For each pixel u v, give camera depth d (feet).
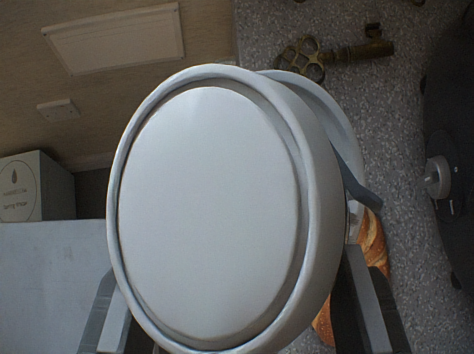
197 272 0.273
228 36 2.413
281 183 0.264
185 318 0.275
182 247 0.277
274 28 1.486
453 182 1.206
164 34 2.206
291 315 0.261
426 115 1.375
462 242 1.217
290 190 0.262
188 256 0.276
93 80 2.626
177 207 0.280
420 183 1.284
